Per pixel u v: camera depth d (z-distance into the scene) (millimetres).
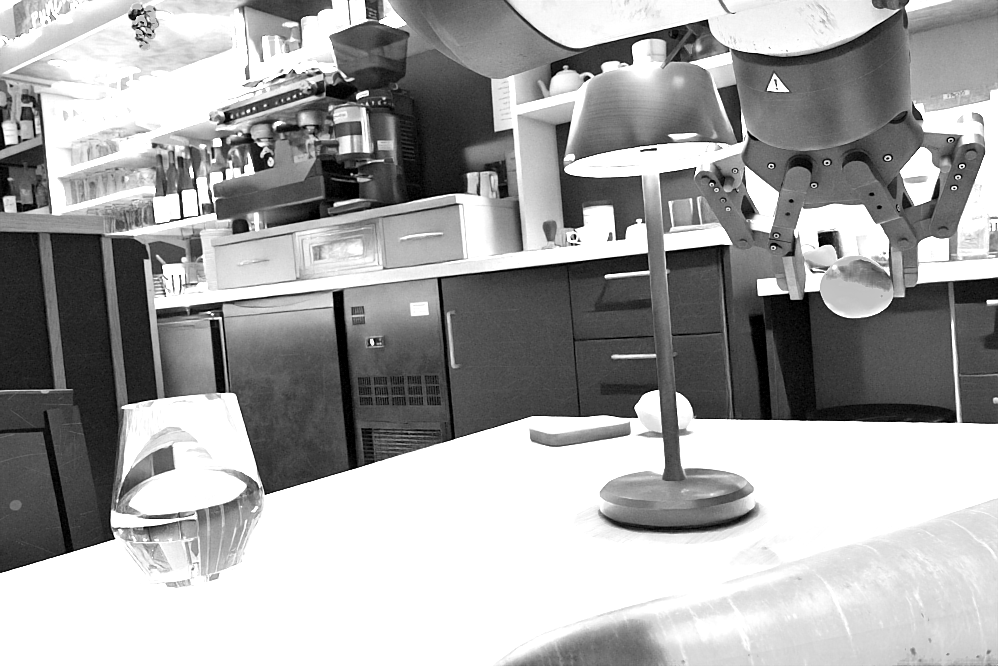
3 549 832
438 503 600
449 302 2410
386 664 332
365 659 339
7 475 845
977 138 367
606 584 403
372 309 2602
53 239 1782
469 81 2954
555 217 2738
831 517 482
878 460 618
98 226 1855
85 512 870
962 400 1779
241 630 383
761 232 451
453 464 744
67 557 538
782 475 596
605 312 2125
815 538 446
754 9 323
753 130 385
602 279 2123
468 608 386
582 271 2154
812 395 2320
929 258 1964
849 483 557
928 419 2040
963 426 720
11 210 4484
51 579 491
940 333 2159
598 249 2098
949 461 595
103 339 1865
